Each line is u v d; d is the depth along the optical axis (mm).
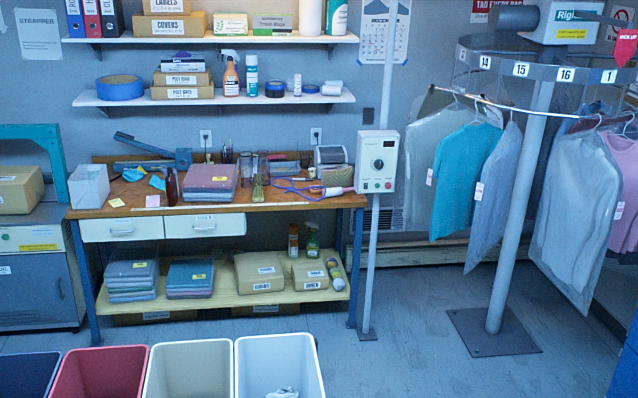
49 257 3009
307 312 3523
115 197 2964
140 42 3104
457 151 2565
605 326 3473
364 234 3869
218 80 3258
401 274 3945
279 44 3214
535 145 2820
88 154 3348
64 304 3152
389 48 2585
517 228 3034
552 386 2995
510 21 2501
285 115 3408
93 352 2002
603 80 2259
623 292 3304
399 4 3205
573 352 3246
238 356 2077
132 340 3244
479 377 3042
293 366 2158
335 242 3776
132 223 2872
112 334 3287
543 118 2759
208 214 2909
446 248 3944
